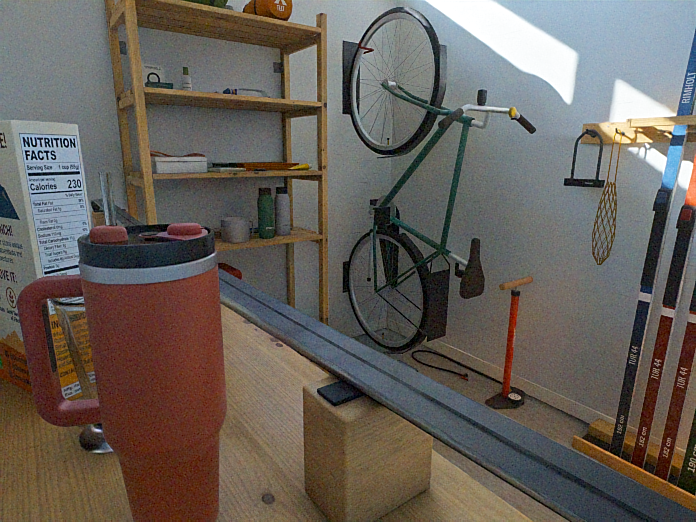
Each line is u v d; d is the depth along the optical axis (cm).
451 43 227.6
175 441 28.0
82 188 48.0
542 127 194.5
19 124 42.1
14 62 161.9
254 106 198.2
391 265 246.6
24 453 41.3
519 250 212.1
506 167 211.7
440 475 38.7
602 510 19.6
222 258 224.0
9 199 44.6
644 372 174.5
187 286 26.6
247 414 47.6
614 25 166.4
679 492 149.5
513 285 196.7
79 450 41.7
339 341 38.8
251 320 47.6
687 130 140.8
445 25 229.1
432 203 253.4
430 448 36.0
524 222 207.9
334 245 263.7
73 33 170.4
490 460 23.0
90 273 25.4
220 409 30.7
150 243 27.0
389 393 29.9
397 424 33.0
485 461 23.3
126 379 26.5
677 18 150.8
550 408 206.5
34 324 27.2
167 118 196.0
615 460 165.6
